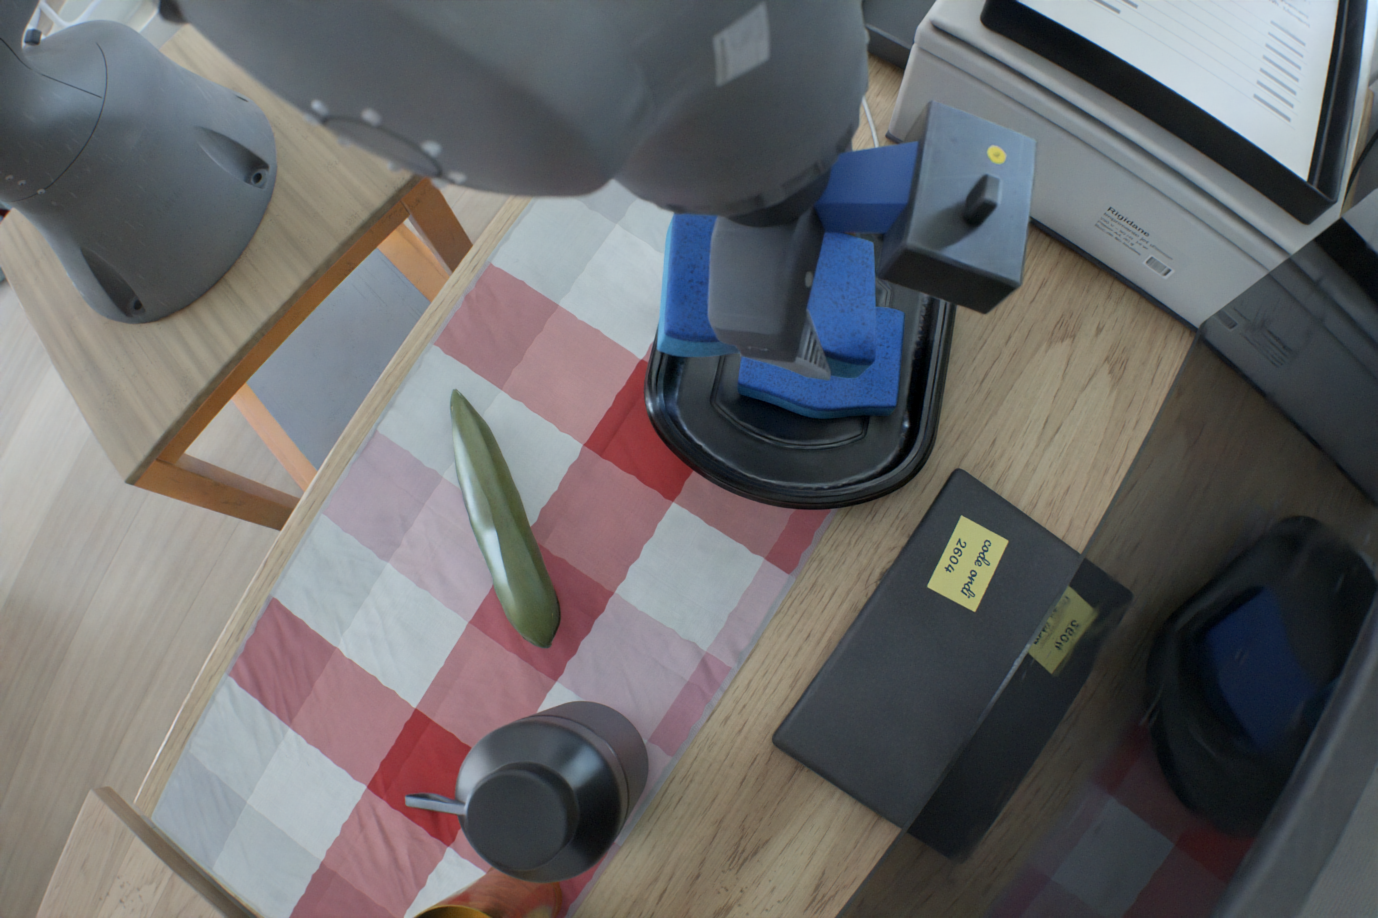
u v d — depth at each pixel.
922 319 0.597
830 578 0.571
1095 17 0.474
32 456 1.377
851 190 0.325
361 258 0.739
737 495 0.581
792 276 0.332
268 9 0.149
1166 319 0.599
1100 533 0.454
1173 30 0.472
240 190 0.672
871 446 0.583
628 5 0.165
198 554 1.333
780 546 0.574
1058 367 0.594
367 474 0.590
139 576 1.328
